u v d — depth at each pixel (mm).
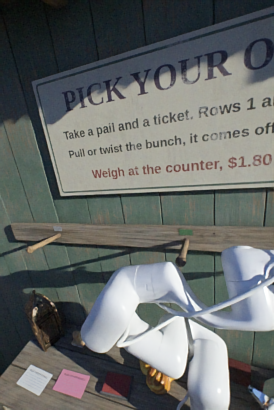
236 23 447
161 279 422
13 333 1339
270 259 345
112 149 645
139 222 723
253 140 512
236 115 506
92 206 768
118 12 524
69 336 1010
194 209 641
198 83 509
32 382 833
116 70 560
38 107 679
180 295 397
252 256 356
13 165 826
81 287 952
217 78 492
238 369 728
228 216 613
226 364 536
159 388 730
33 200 857
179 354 520
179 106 540
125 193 701
